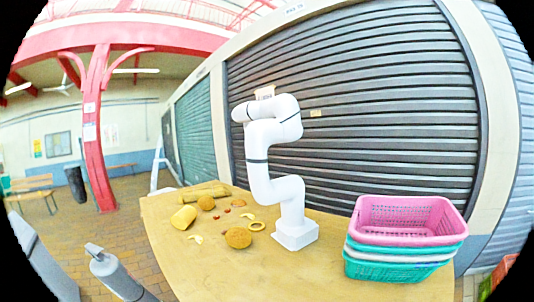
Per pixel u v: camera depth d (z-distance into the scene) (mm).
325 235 500
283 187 438
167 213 687
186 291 225
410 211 318
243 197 942
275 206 798
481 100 253
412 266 156
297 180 475
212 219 667
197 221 638
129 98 3856
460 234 116
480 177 289
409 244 179
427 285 116
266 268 356
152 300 318
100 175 1483
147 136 4598
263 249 453
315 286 263
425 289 107
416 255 162
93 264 197
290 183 456
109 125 3488
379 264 204
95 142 1435
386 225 356
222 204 842
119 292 190
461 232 116
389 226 349
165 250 391
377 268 218
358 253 236
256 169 395
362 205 396
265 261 389
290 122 436
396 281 184
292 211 468
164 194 963
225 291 252
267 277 316
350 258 250
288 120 436
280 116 448
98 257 227
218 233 551
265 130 391
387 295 156
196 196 861
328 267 330
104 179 1532
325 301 202
